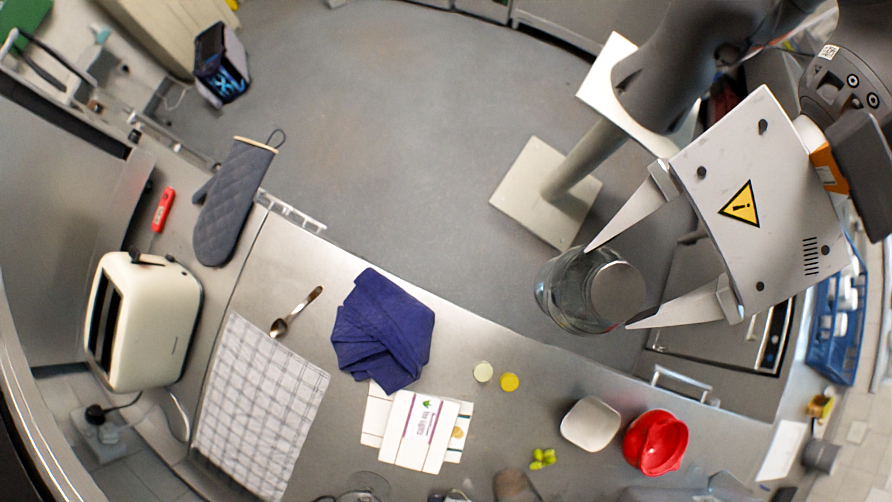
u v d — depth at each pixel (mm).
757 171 110
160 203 515
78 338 352
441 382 481
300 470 444
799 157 86
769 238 111
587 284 213
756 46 287
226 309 501
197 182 539
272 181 1480
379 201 1463
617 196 1480
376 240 1431
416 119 1539
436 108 1552
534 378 482
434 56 1616
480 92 1573
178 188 537
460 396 477
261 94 1579
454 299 1388
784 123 88
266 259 513
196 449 436
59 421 204
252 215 527
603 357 1340
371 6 1704
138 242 514
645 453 436
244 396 466
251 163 519
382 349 439
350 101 1560
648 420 414
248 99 1575
